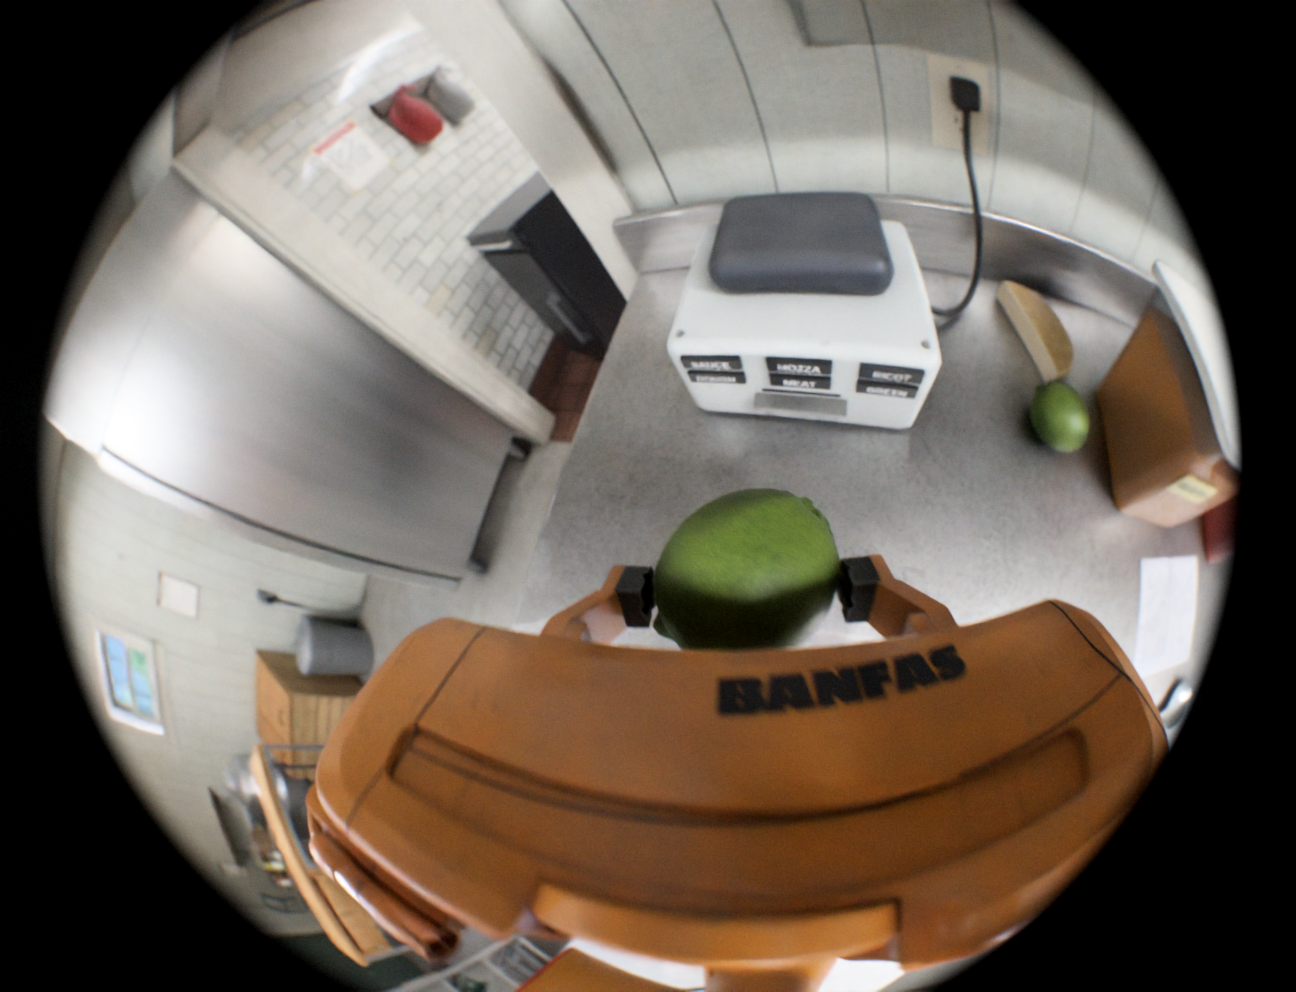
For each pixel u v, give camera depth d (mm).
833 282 209
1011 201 172
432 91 739
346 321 838
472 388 1296
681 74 218
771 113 237
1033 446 199
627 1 134
